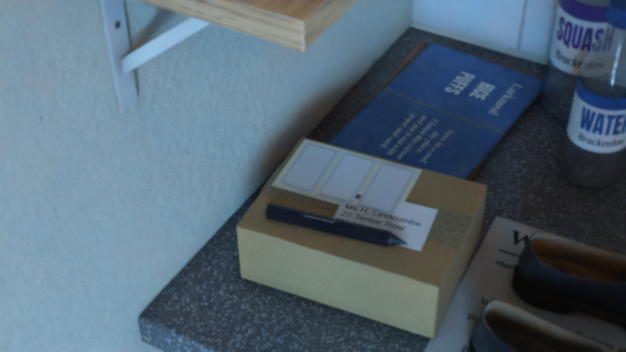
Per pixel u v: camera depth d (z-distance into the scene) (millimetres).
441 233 886
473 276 941
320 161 966
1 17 629
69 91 714
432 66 1199
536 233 899
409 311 869
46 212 736
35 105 686
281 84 1016
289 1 539
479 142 1083
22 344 764
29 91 675
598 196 1030
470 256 952
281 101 1029
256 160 1022
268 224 898
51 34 676
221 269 952
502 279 937
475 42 1257
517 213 1011
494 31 1238
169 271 934
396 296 864
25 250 729
